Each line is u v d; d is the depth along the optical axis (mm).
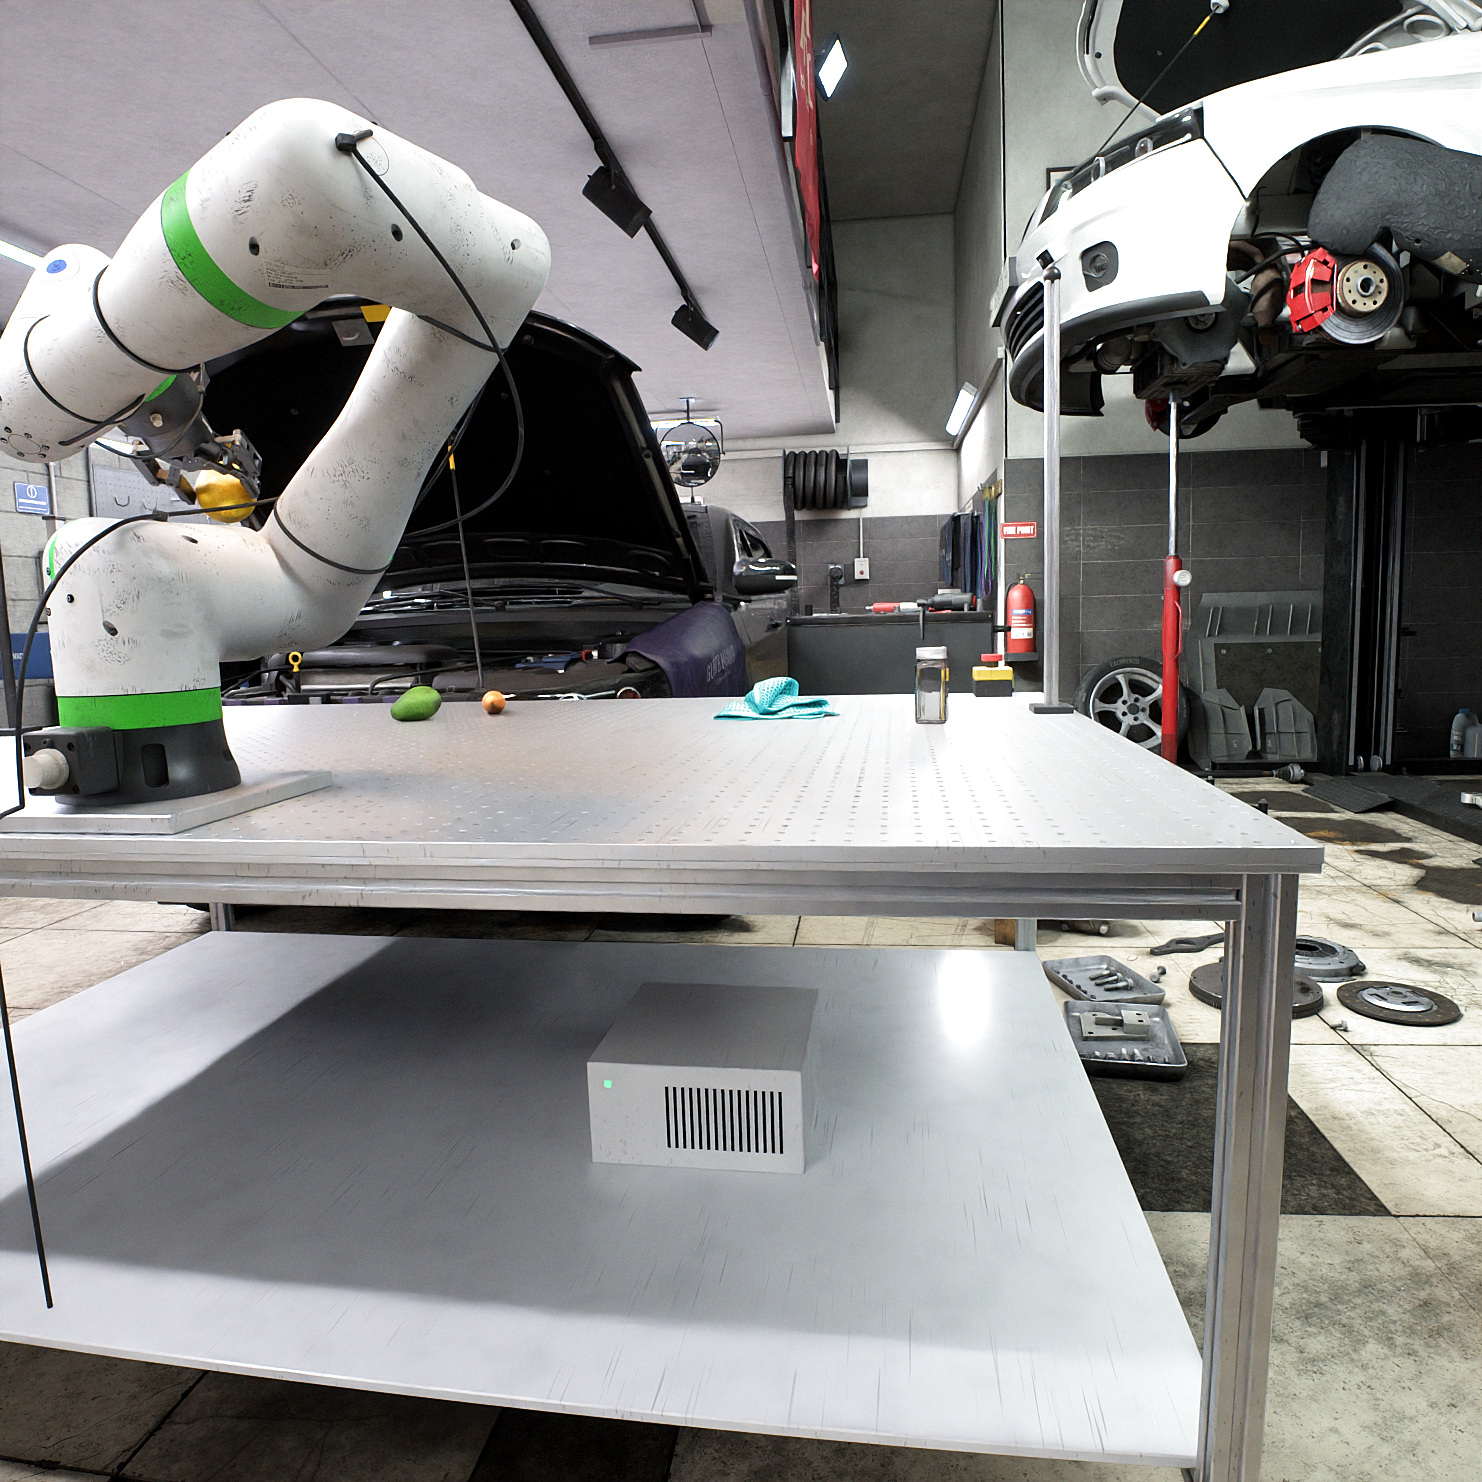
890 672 3716
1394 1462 987
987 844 674
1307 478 5309
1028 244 3278
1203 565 5436
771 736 1324
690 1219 1094
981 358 6547
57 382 840
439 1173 1199
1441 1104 1713
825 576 8713
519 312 878
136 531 851
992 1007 1663
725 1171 1190
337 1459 1041
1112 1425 789
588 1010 1703
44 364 834
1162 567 5465
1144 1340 883
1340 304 2781
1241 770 4910
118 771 836
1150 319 2951
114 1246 1058
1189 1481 770
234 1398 1128
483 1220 1101
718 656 2711
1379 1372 1111
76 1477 1013
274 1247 1056
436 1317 943
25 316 905
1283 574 5387
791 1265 1010
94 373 830
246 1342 910
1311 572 5367
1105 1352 871
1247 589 5422
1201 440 5362
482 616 3244
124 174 3251
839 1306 946
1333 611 4869
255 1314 949
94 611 825
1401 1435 1021
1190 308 2885
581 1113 1342
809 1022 1302
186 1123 1332
